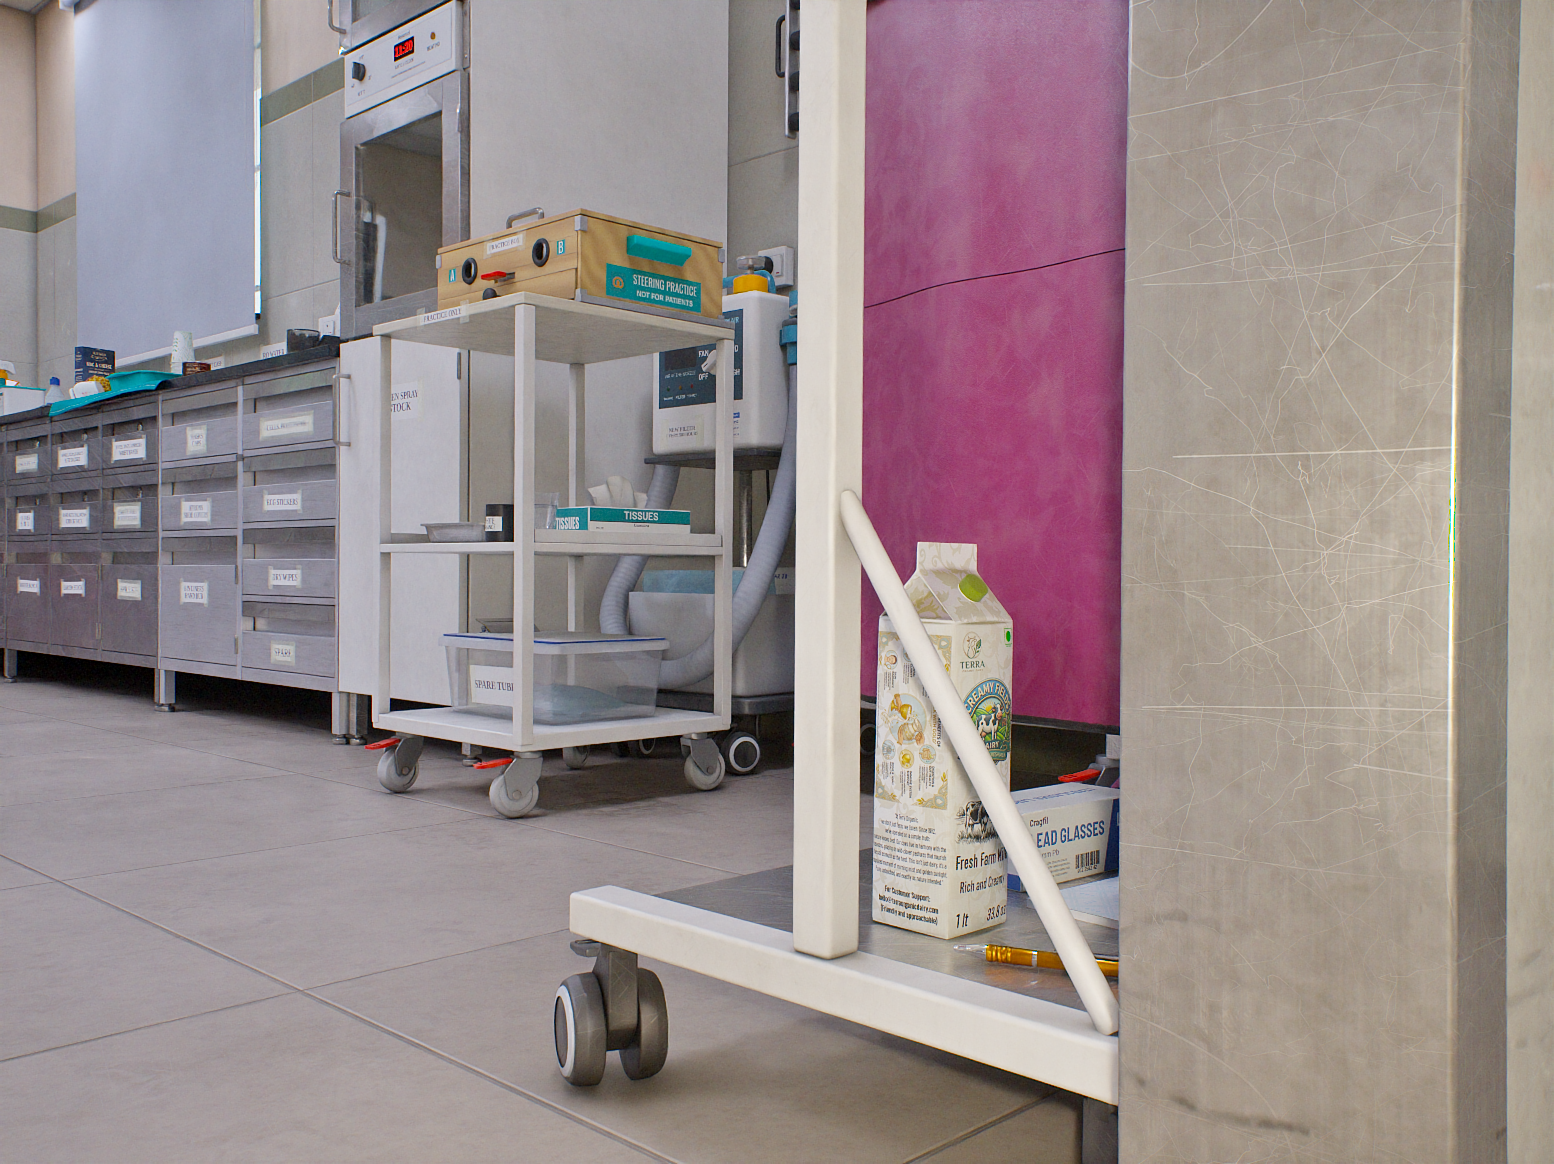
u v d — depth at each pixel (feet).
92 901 5.063
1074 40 3.230
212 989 4.015
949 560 3.135
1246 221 1.707
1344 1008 1.624
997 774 2.482
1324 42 1.641
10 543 14.221
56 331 20.374
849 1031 3.669
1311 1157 1.653
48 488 13.434
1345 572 1.621
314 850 5.967
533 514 6.616
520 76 8.681
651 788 7.685
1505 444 1.664
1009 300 3.353
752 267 8.545
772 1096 3.216
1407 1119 1.576
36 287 20.955
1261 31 1.695
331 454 9.526
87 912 4.904
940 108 3.521
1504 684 1.672
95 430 12.854
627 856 5.867
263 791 7.523
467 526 7.281
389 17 8.953
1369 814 1.603
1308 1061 1.655
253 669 10.374
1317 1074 1.647
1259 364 1.695
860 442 2.757
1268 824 1.687
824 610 2.712
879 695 3.123
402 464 8.864
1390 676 1.586
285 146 15.321
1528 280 1.736
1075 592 3.177
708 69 9.825
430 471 8.629
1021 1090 3.269
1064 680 3.201
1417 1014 1.567
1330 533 1.634
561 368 8.927
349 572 9.346
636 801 7.253
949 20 3.509
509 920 4.796
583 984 3.240
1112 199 3.127
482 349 7.957
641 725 7.120
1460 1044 1.551
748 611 8.046
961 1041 2.458
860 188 2.748
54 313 20.427
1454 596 1.540
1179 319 1.769
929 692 2.560
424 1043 3.562
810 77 2.738
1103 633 3.105
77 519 12.903
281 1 15.403
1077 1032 2.310
